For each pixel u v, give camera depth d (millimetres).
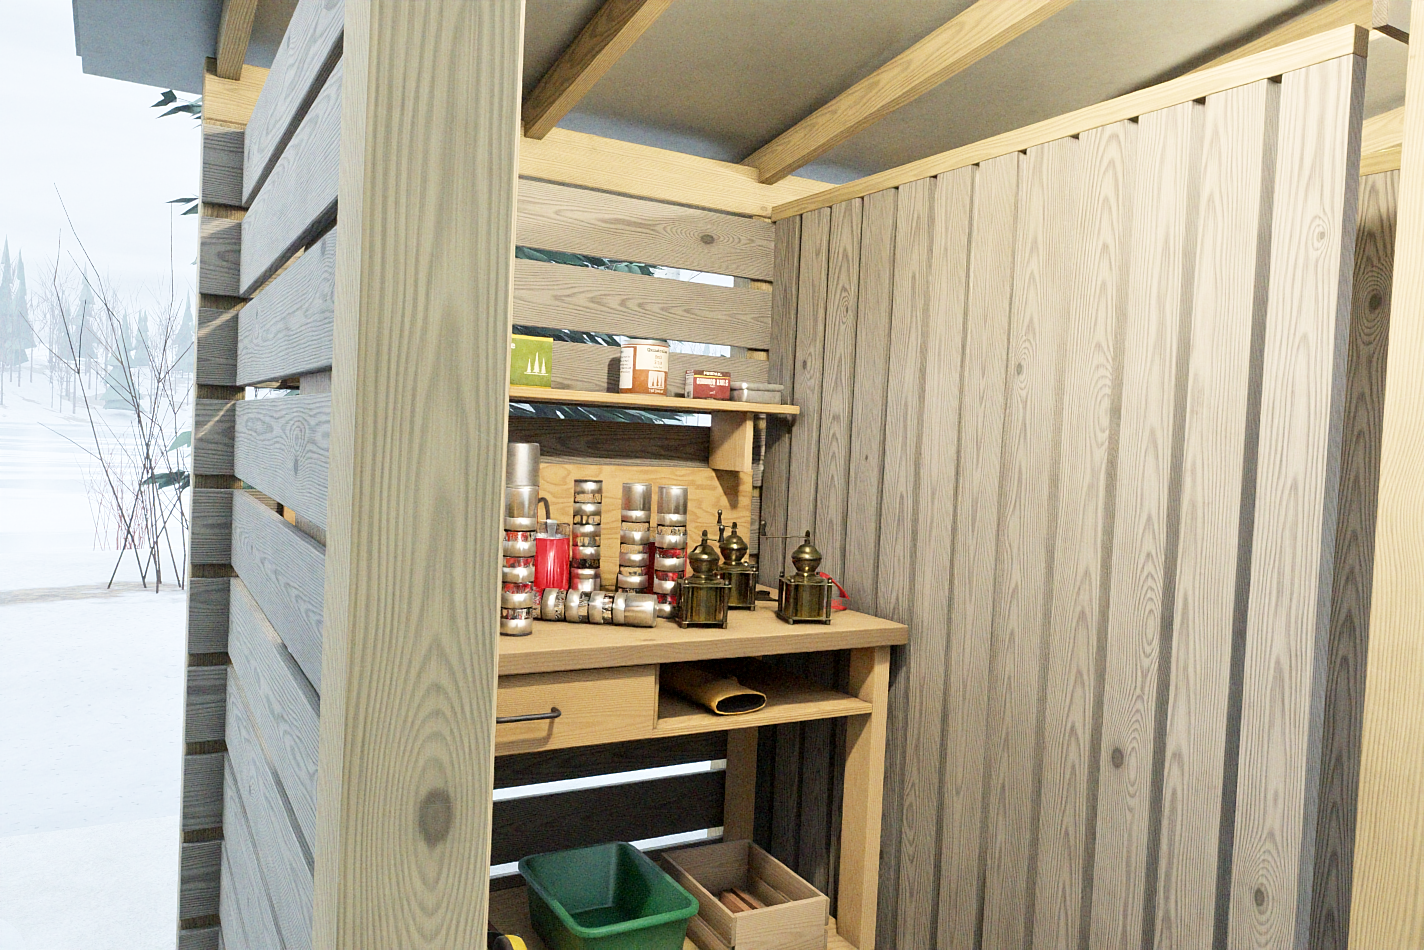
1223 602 1480
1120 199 1652
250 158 1854
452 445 605
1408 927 1233
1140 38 2119
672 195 2459
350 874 589
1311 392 1377
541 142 2290
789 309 2473
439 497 603
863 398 2216
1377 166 1879
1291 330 1403
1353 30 1341
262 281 1745
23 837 2931
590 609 1872
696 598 1896
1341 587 1916
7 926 2420
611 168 2377
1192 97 1542
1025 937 1794
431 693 607
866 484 2199
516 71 613
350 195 611
